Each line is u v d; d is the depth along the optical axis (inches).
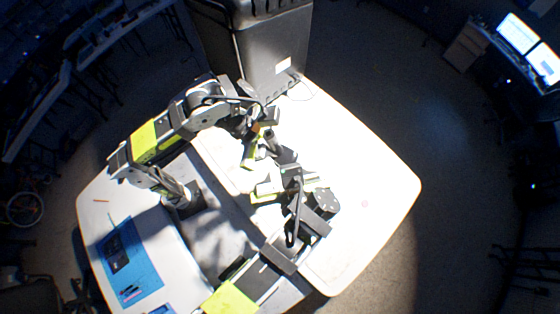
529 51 35.42
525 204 37.82
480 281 33.55
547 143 38.62
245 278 9.77
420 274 39.23
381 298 37.86
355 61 71.01
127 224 24.47
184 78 69.01
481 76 68.01
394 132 57.65
